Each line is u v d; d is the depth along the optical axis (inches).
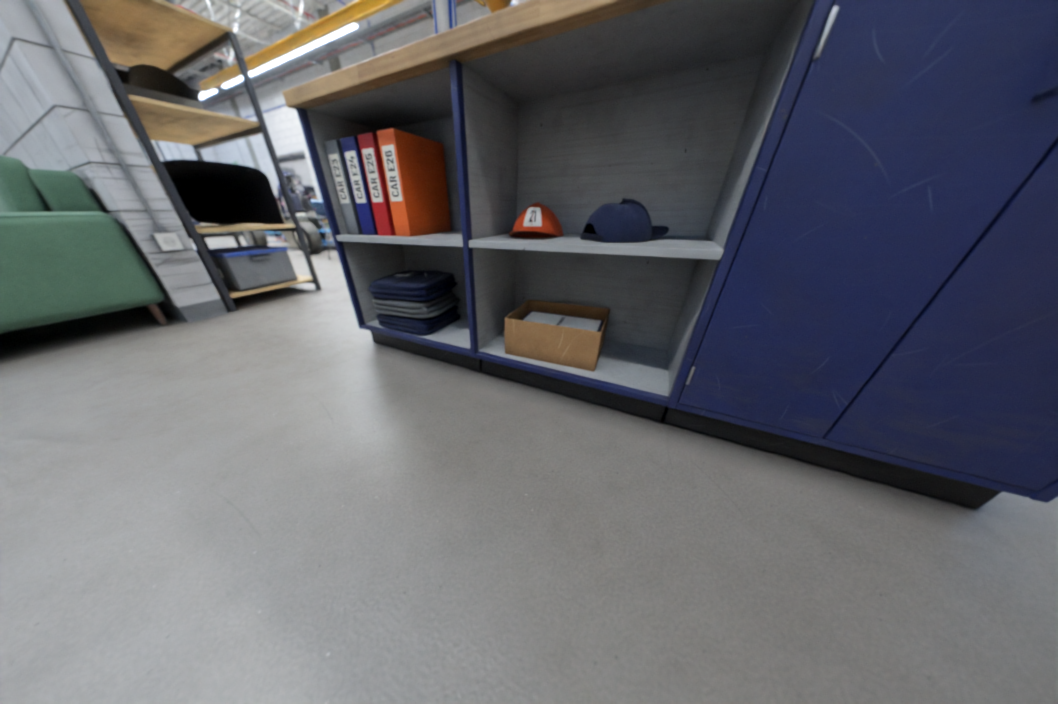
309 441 30.88
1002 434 19.04
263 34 304.77
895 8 14.31
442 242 34.12
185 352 51.53
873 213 17.52
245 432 32.33
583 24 20.44
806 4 16.79
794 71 16.60
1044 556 19.71
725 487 24.96
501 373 41.52
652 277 36.54
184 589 18.85
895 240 17.57
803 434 24.78
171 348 53.19
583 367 34.99
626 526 22.07
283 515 23.36
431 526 22.33
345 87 30.18
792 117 17.37
